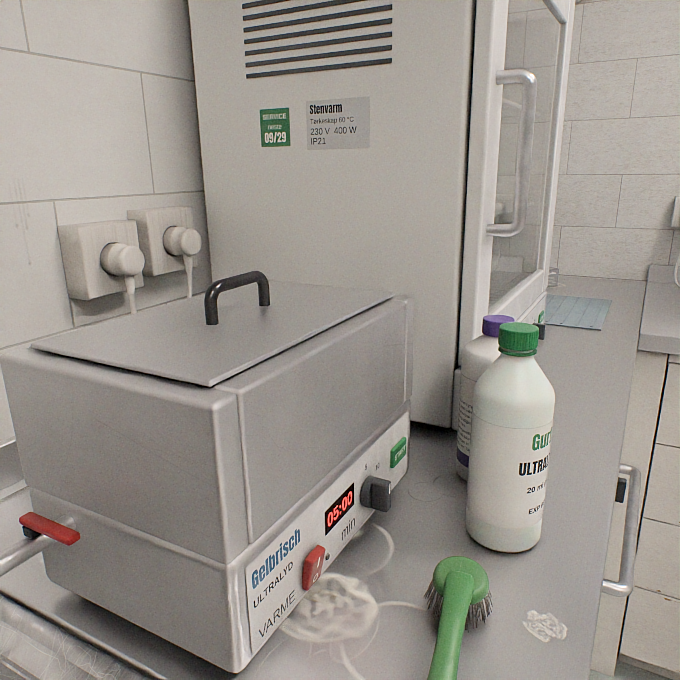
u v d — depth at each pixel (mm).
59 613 441
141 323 450
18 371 390
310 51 661
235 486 334
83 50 641
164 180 771
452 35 582
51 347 393
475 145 603
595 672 1424
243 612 360
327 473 439
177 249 735
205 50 730
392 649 404
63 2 613
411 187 647
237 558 349
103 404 354
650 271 1625
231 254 801
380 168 659
